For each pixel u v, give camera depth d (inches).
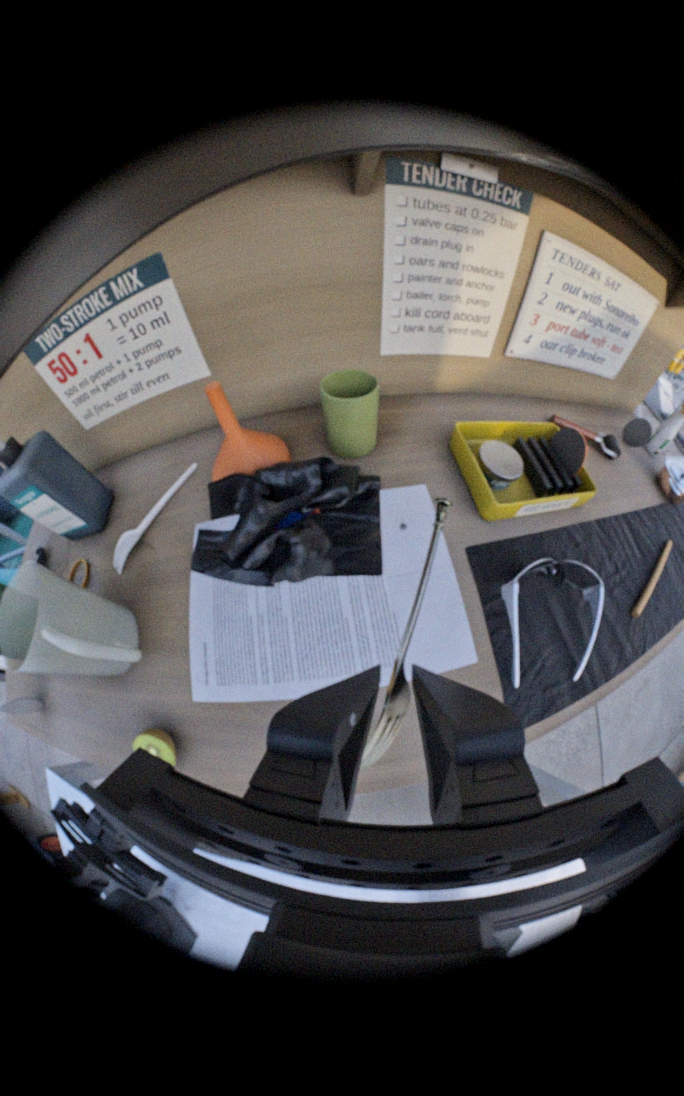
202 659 10.45
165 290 7.69
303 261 8.50
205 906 4.58
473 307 11.33
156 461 15.97
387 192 5.43
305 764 2.08
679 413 11.08
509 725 1.98
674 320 6.98
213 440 16.30
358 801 30.71
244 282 8.84
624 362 13.02
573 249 6.11
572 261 6.85
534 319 11.30
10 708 5.65
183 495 14.41
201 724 9.19
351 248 8.17
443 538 12.60
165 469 15.52
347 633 10.93
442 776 2.66
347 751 3.25
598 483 14.03
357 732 3.57
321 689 3.42
